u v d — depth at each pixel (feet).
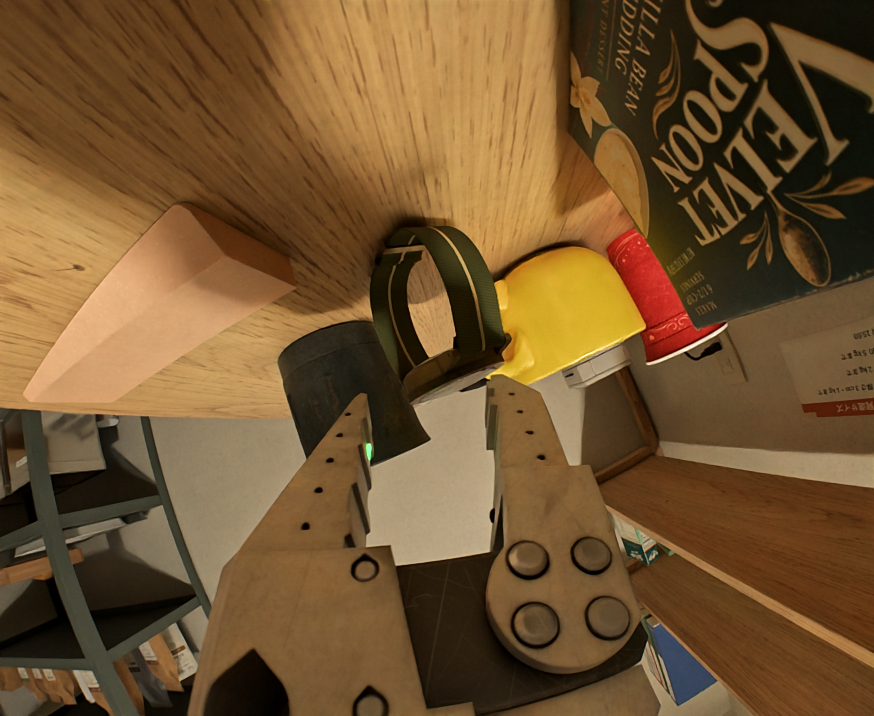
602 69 0.221
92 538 2.879
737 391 1.667
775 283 0.171
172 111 0.169
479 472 2.954
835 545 0.715
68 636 1.970
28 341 0.253
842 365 0.946
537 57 0.251
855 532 0.689
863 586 0.509
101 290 0.267
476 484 2.935
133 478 3.025
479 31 0.211
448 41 0.213
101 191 0.185
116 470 3.046
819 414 1.115
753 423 1.593
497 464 0.278
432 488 2.942
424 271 0.619
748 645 1.183
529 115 0.327
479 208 0.485
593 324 0.626
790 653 0.960
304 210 0.339
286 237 0.366
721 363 1.715
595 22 0.186
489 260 0.693
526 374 0.706
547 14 0.207
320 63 0.193
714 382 1.853
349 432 0.290
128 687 1.493
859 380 0.874
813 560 0.737
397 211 0.415
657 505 1.843
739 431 1.731
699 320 0.302
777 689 0.837
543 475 0.193
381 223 0.425
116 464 3.060
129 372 0.404
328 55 0.190
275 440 3.068
